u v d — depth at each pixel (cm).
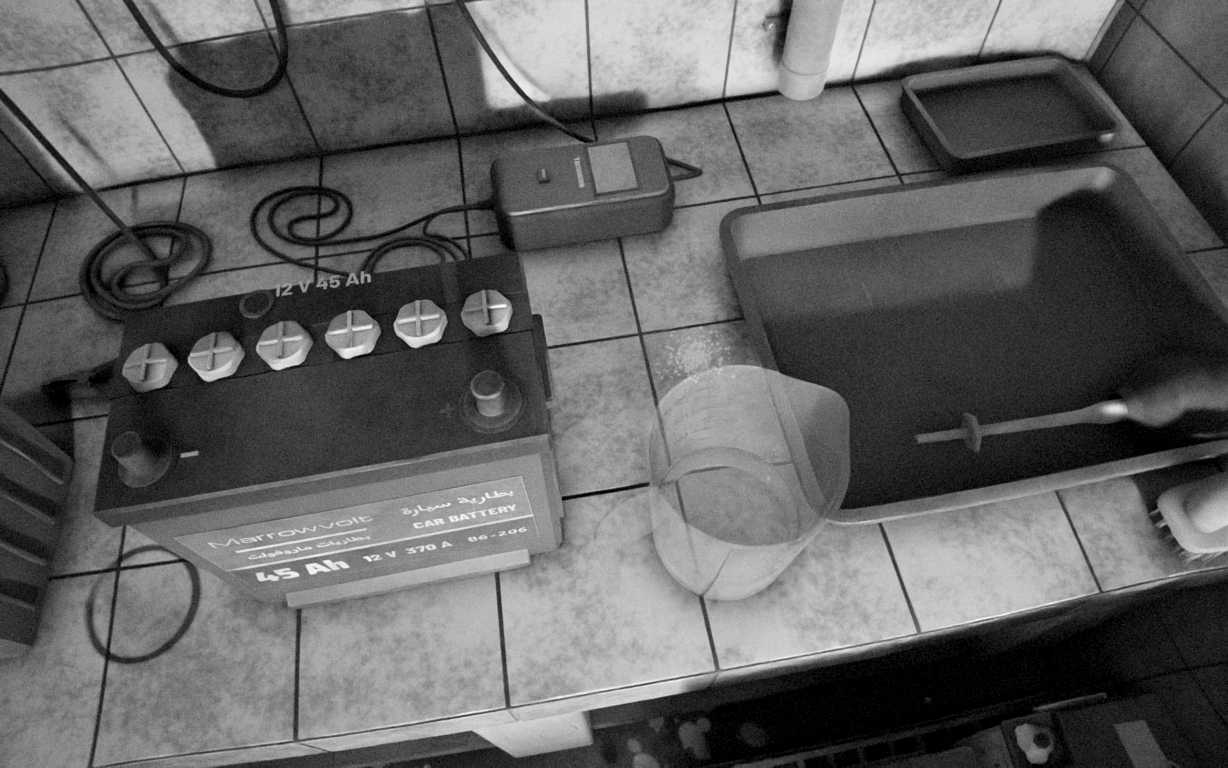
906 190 67.8
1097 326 65.1
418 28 69.6
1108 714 78.3
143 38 65.4
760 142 78.8
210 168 79.0
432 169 78.3
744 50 77.2
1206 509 50.3
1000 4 76.7
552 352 65.9
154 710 51.3
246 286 70.9
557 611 54.2
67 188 77.5
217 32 66.4
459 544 51.4
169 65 68.1
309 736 50.3
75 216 76.8
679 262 70.8
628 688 51.6
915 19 77.0
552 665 52.3
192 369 42.3
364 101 75.3
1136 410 55.7
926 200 68.9
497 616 54.2
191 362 41.5
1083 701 80.9
